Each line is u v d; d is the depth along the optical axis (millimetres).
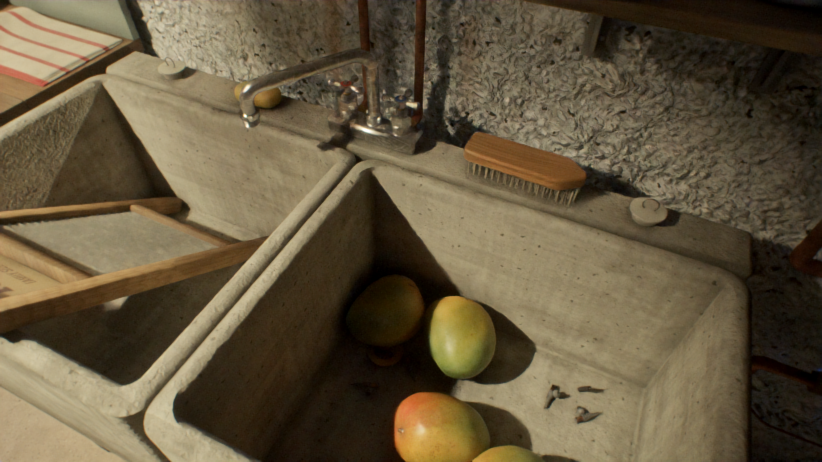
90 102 1009
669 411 738
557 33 747
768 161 742
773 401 1049
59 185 1006
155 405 557
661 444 723
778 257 824
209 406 622
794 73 655
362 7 806
